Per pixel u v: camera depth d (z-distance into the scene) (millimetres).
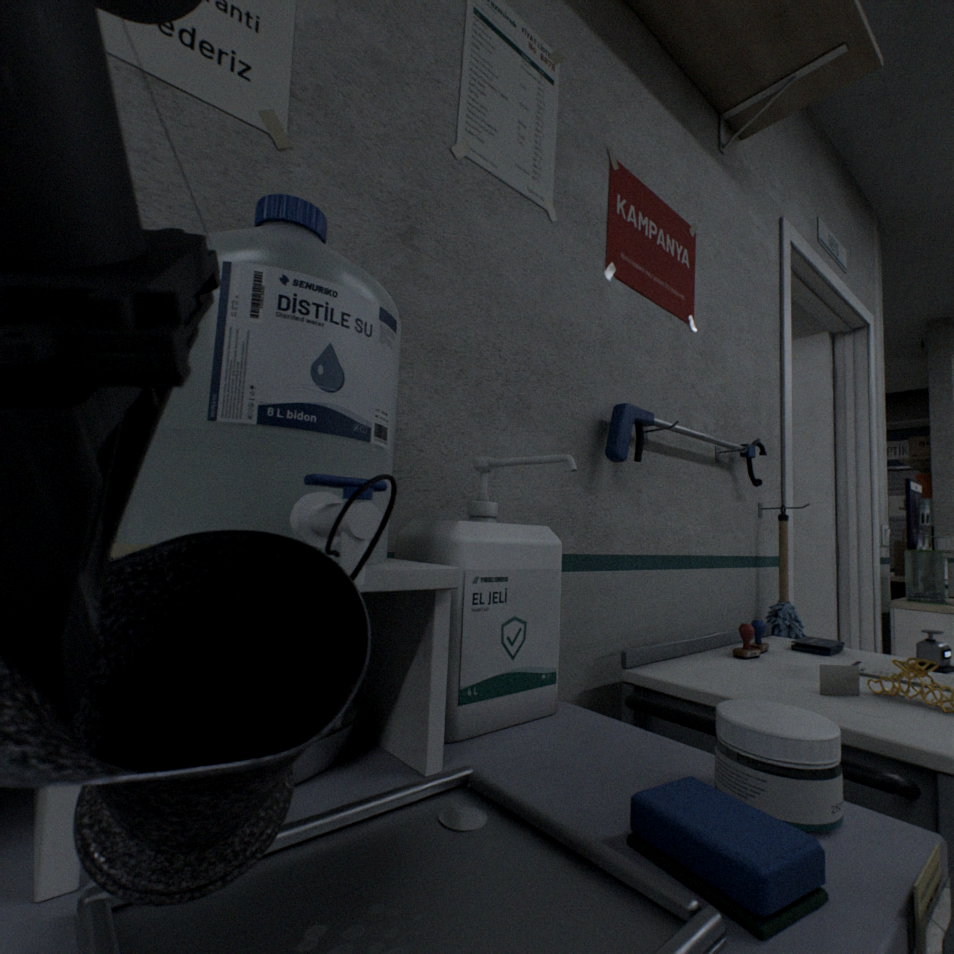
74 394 96
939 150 2034
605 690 946
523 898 284
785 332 1573
